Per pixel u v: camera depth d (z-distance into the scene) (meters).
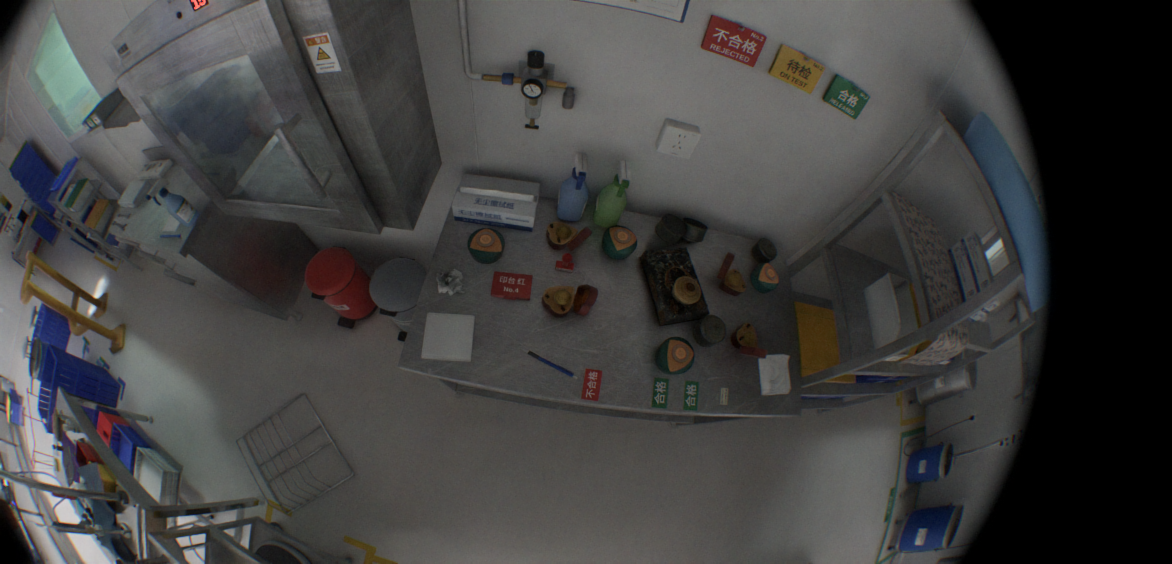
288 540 0.955
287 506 1.190
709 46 0.452
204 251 0.948
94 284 1.818
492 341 0.785
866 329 0.585
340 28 0.366
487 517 1.214
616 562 1.071
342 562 0.938
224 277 1.072
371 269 1.788
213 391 1.449
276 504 1.187
